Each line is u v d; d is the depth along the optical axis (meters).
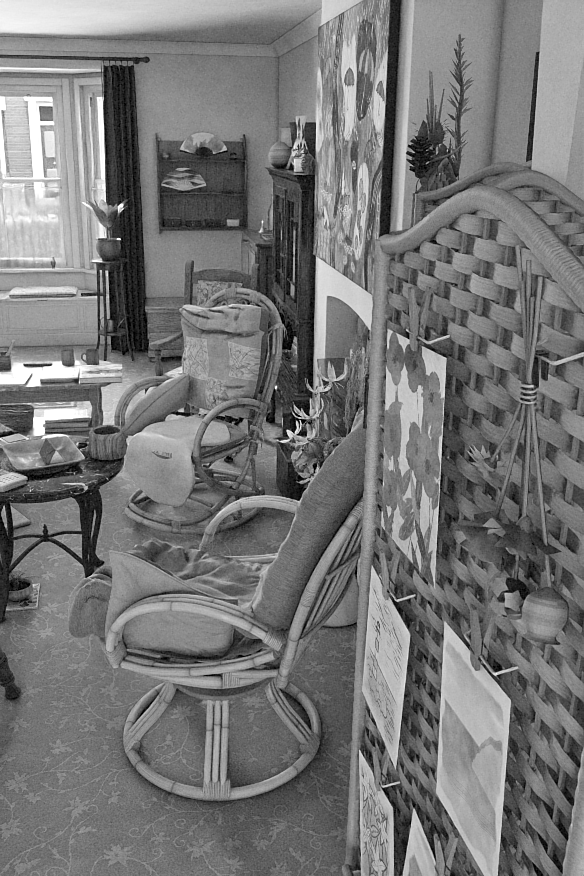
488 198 0.529
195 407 4.548
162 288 7.617
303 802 2.490
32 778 2.562
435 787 0.693
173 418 5.856
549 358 0.487
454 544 0.638
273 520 4.327
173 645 2.389
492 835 0.557
